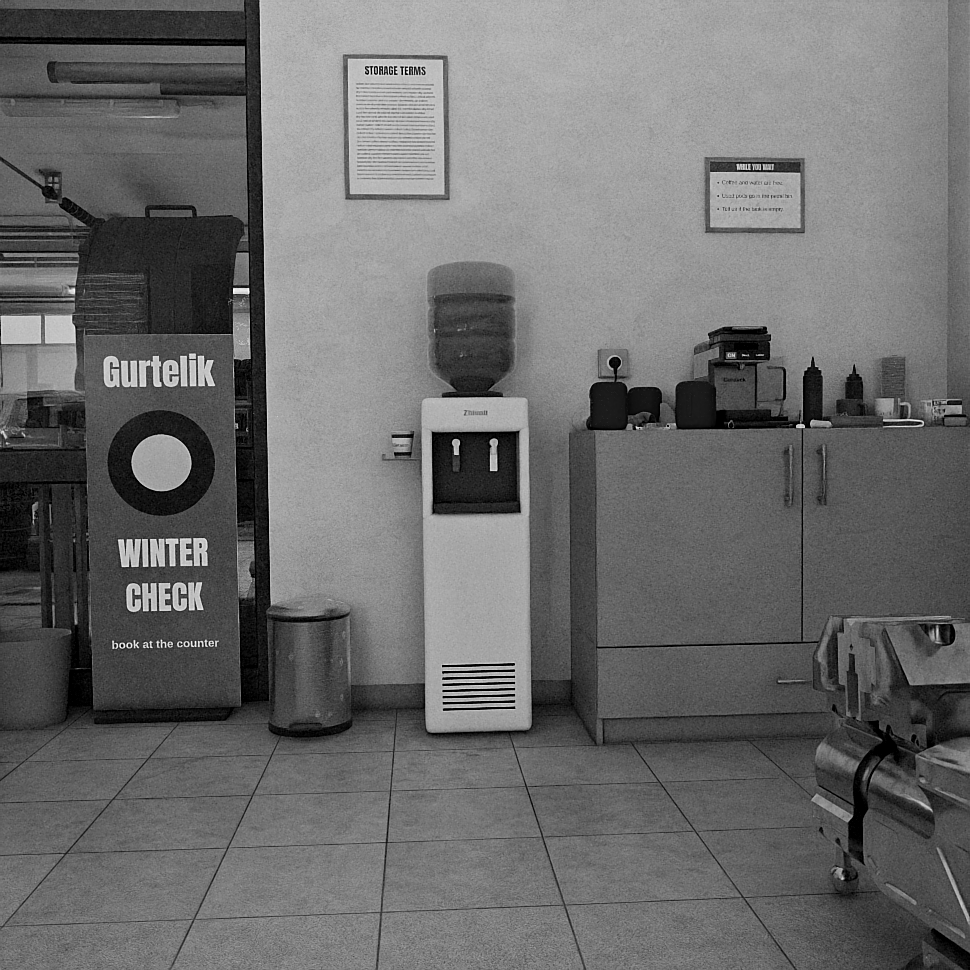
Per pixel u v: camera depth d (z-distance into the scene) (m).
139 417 3.244
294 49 3.238
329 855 2.134
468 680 2.988
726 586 2.882
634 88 3.313
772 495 2.881
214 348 3.251
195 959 1.701
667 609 2.874
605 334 3.337
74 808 2.429
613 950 1.717
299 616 2.985
